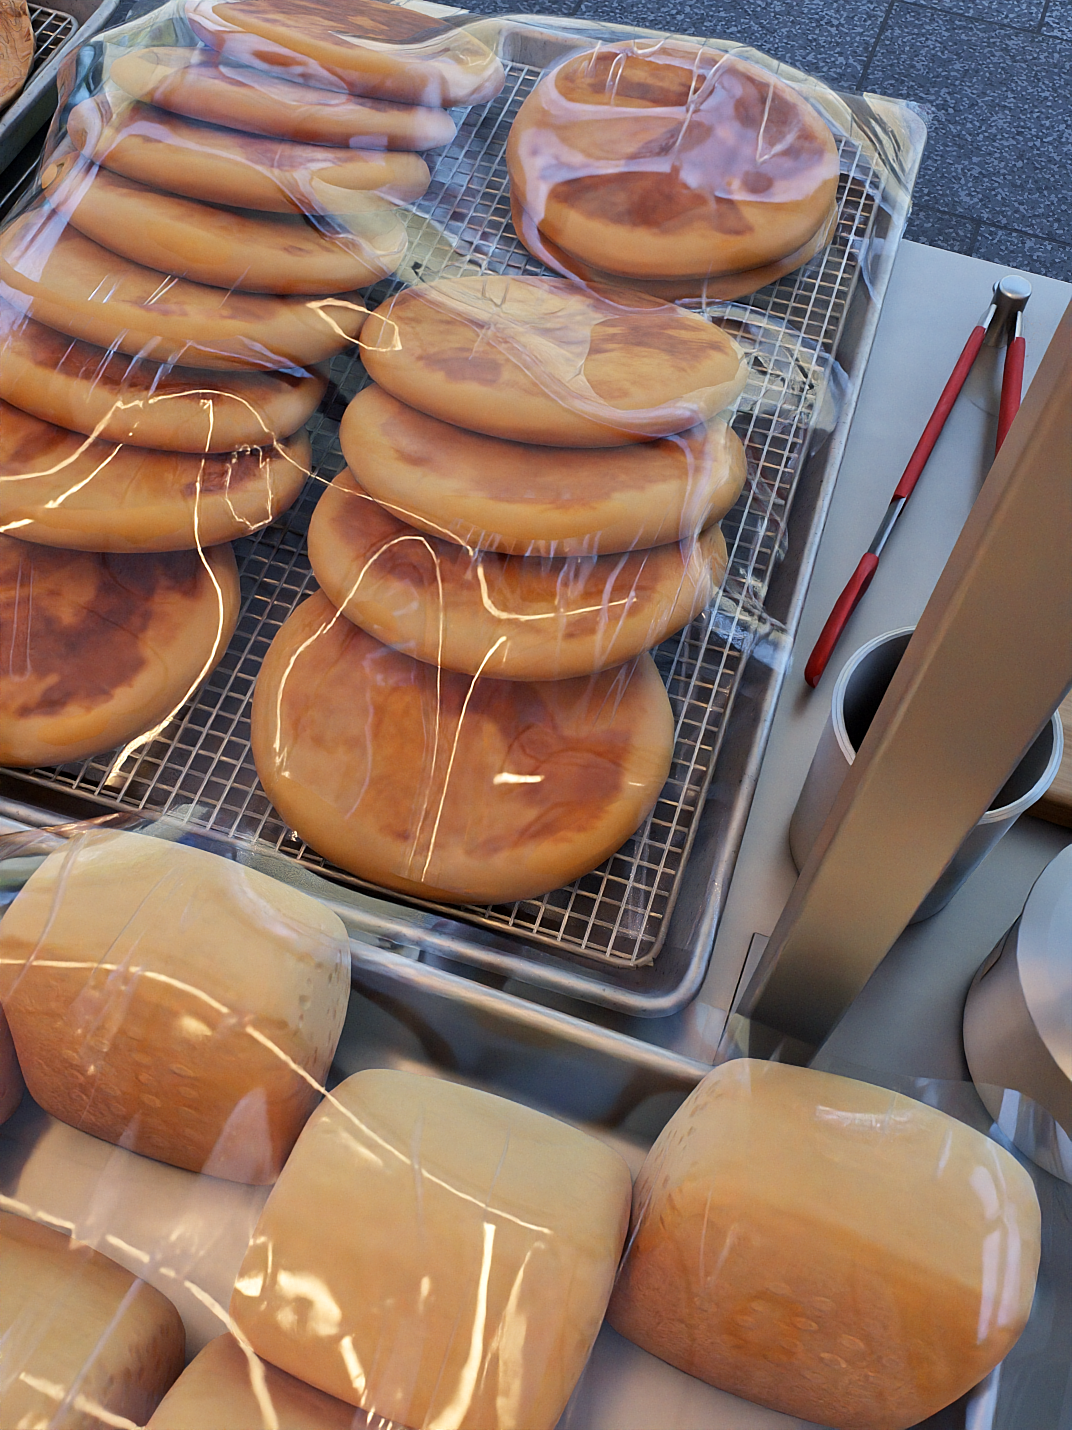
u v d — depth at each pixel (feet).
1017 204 5.595
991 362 2.313
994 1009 1.605
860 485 2.176
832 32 6.137
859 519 2.142
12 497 1.738
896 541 2.122
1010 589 0.711
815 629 2.038
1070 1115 1.501
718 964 1.776
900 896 1.031
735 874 1.839
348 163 2.047
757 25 6.151
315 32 2.190
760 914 1.811
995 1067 1.616
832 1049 1.723
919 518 2.145
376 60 2.169
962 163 5.714
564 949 1.685
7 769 1.790
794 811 1.856
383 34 2.277
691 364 1.899
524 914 1.794
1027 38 6.143
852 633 2.035
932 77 5.992
